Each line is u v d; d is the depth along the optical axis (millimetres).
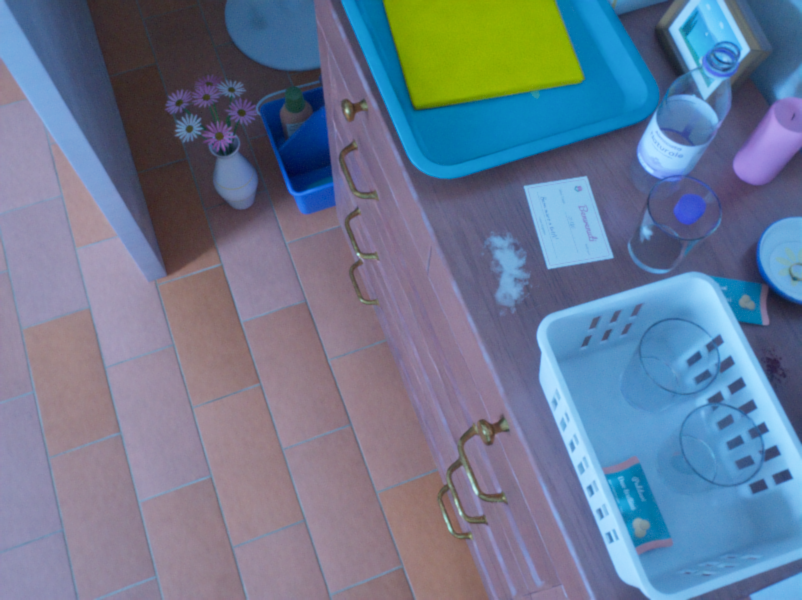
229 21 2046
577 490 773
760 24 953
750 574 640
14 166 1886
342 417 1664
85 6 1997
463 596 1531
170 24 2062
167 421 1653
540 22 986
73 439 1635
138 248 1631
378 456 1634
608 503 660
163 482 1604
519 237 880
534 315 844
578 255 871
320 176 1888
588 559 748
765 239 866
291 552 1557
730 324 726
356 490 1606
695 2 933
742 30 862
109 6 2081
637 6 1005
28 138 1917
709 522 760
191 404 1670
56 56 1269
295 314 1753
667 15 967
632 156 924
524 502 931
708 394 784
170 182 1877
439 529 1579
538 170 914
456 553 1562
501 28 980
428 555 1560
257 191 1873
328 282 1784
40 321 1735
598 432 792
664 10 1011
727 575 640
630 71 947
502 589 1283
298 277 1789
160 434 1642
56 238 1814
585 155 923
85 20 1884
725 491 772
